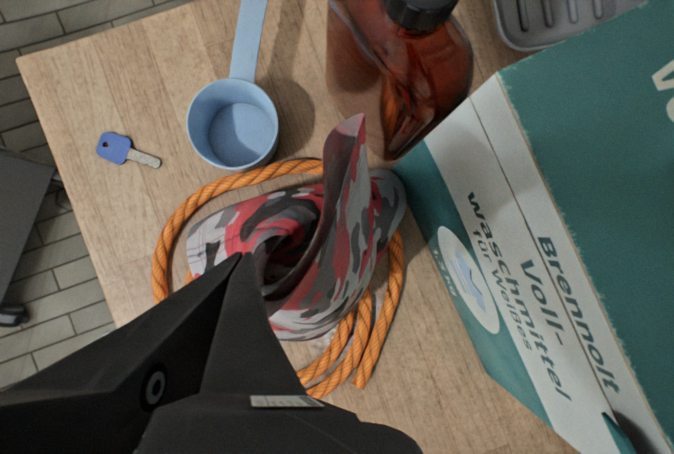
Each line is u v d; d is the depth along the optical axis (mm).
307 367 388
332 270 189
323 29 394
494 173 200
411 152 313
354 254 227
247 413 50
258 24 343
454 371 399
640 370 164
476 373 400
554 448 402
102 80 387
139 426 80
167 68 389
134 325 90
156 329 88
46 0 1263
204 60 390
